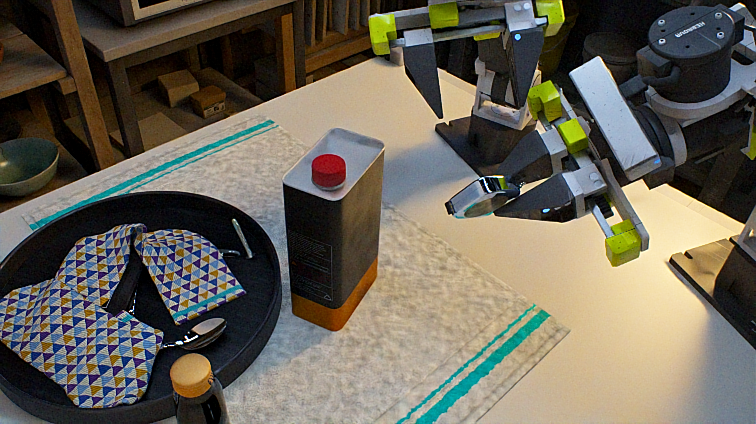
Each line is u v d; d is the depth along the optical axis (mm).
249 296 718
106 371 619
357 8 2265
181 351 656
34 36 1928
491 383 654
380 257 789
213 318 673
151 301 706
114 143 2066
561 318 730
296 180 592
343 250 623
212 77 2419
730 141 470
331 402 630
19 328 664
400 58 1167
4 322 669
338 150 631
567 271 789
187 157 931
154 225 801
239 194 871
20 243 735
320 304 676
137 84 2315
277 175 907
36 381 620
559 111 540
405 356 676
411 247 805
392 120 1037
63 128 2161
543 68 2441
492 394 644
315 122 1023
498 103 890
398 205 873
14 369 629
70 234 782
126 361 623
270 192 877
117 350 627
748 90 435
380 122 1031
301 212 600
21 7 1892
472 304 736
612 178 482
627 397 652
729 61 433
